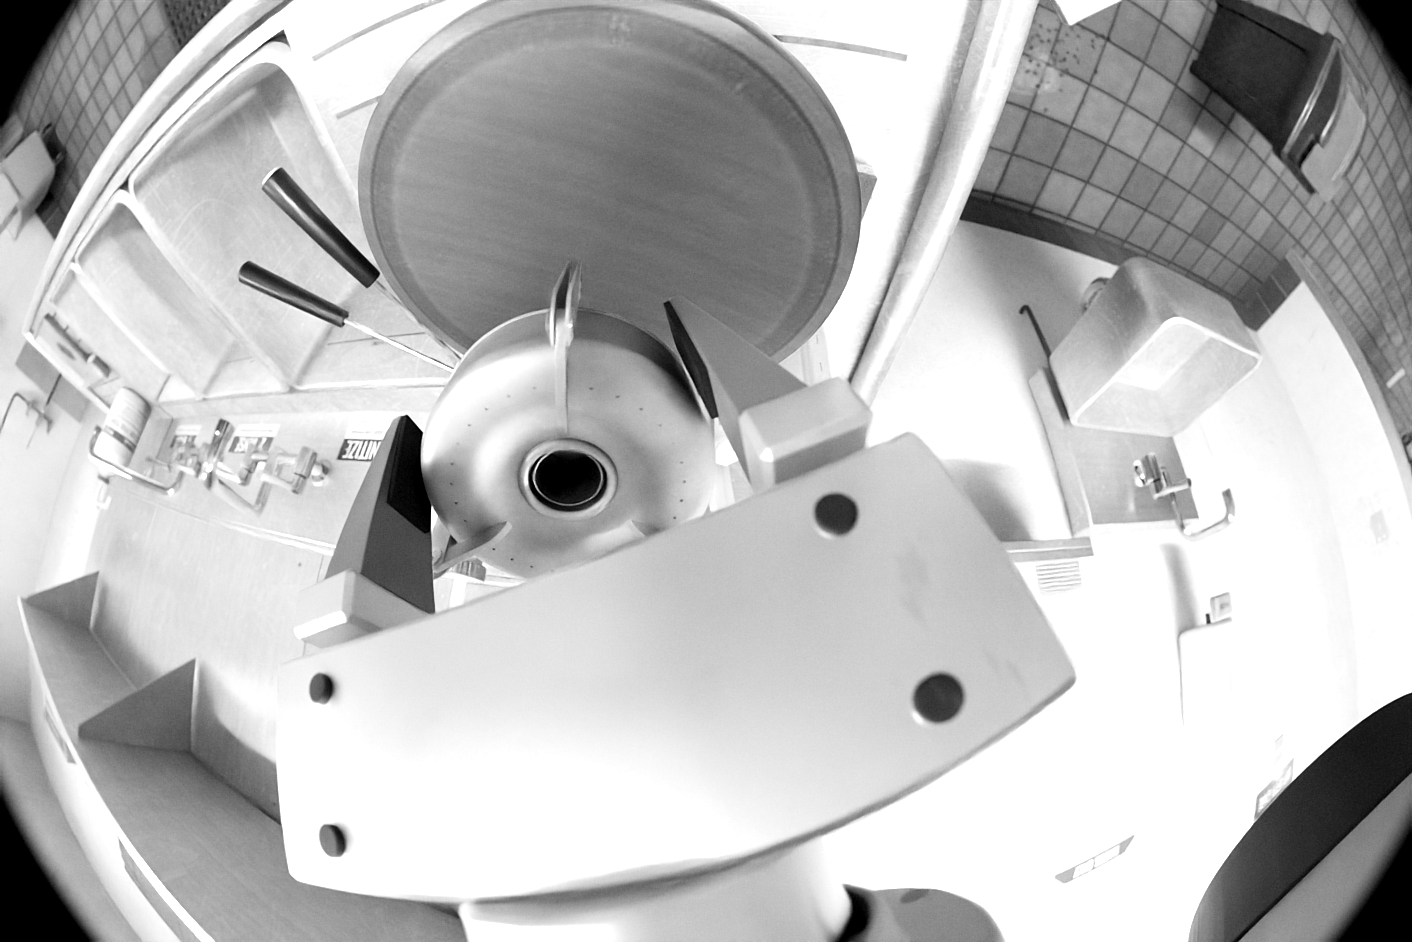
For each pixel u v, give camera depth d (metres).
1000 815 0.413
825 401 0.073
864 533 0.057
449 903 0.342
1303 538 0.546
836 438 0.070
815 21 0.202
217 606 0.503
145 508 0.580
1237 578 0.531
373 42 0.175
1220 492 0.632
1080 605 0.549
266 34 0.120
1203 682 0.400
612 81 0.104
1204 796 0.331
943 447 0.680
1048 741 0.456
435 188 0.132
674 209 0.149
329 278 0.637
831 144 0.122
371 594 0.072
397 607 0.078
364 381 0.594
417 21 0.173
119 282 0.288
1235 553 0.559
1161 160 0.721
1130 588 0.553
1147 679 0.474
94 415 0.776
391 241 0.151
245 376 0.617
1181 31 0.335
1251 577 0.526
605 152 0.127
